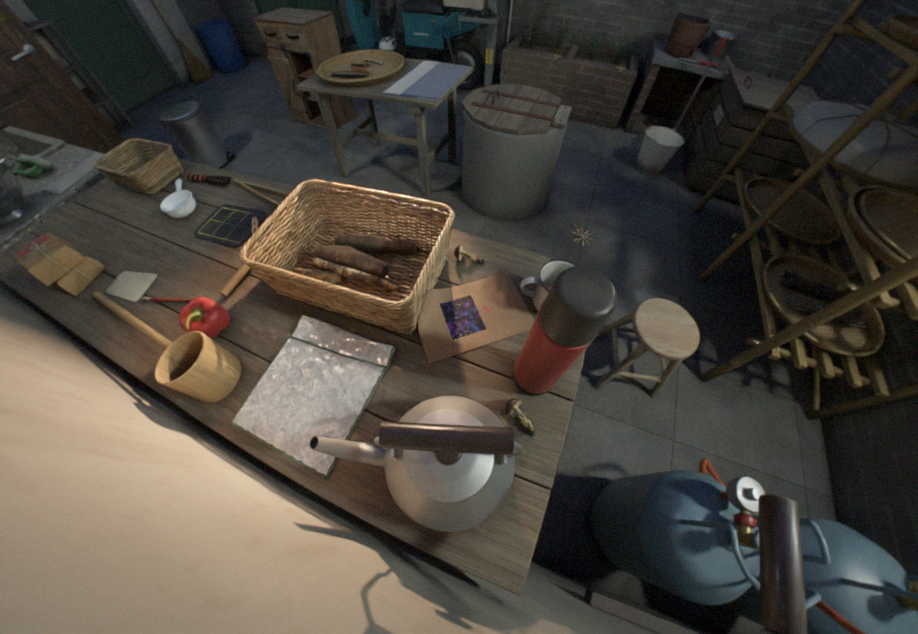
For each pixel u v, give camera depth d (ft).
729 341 4.771
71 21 7.842
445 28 7.902
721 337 4.814
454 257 2.257
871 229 2.646
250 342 1.919
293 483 1.768
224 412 1.679
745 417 4.113
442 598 1.049
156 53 10.085
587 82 7.623
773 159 5.565
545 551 3.391
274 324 1.987
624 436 4.061
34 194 3.107
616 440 4.038
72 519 0.485
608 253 5.796
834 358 4.116
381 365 1.812
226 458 1.497
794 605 0.598
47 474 0.558
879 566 1.842
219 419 1.658
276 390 1.737
